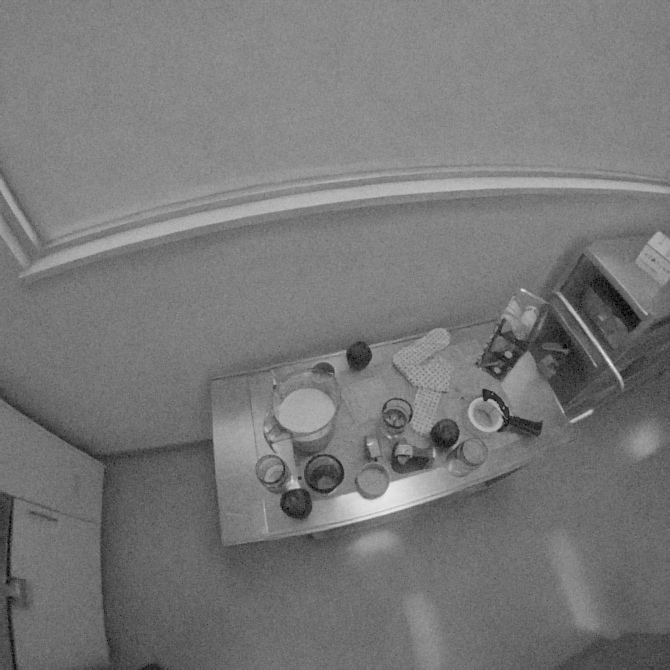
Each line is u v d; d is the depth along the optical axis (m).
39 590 0.721
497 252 0.983
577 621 0.964
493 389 0.952
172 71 0.491
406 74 0.592
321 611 1.158
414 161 0.770
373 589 1.212
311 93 0.595
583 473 1.441
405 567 1.266
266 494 0.791
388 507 0.750
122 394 1.124
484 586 1.170
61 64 0.397
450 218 0.838
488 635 1.019
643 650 0.569
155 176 0.650
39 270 0.626
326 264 0.876
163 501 1.468
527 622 1.023
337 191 0.739
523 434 0.853
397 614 1.133
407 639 1.056
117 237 0.675
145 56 0.452
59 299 0.728
